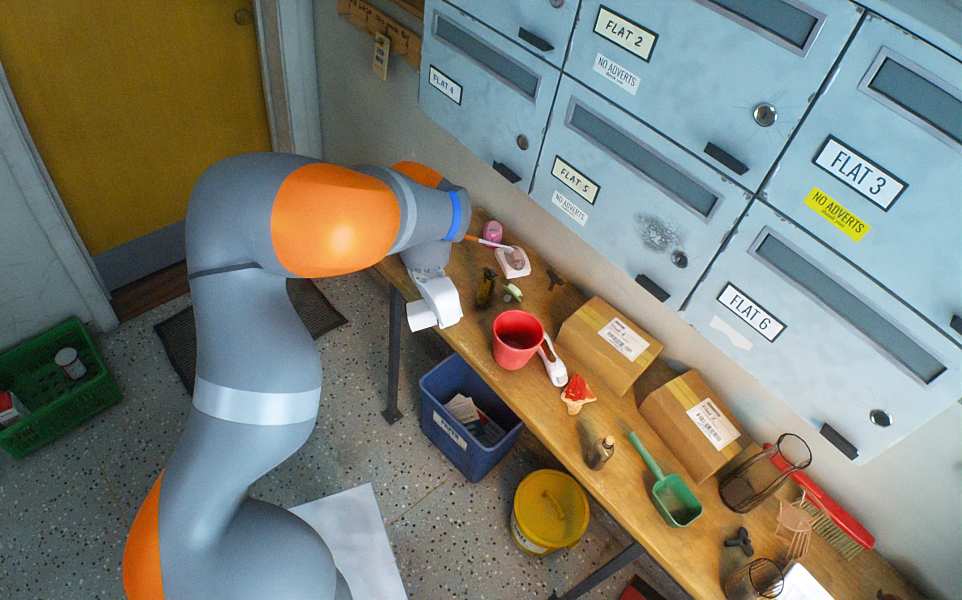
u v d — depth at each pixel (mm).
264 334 536
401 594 912
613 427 1076
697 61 602
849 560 953
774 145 579
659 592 1614
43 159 1510
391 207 588
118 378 1782
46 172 1509
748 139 599
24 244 1477
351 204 522
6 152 1274
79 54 1404
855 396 630
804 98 532
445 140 1461
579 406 1082
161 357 1868
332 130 1957
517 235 1408
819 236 584
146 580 509
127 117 1631
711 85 603
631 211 774
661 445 1065
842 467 965
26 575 1314
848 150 519
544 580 1592
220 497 526
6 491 1451
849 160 523
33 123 1423
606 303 1198
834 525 961
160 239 2014
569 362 1165
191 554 511
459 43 889
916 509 874
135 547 522
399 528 1628
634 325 1168
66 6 1296
